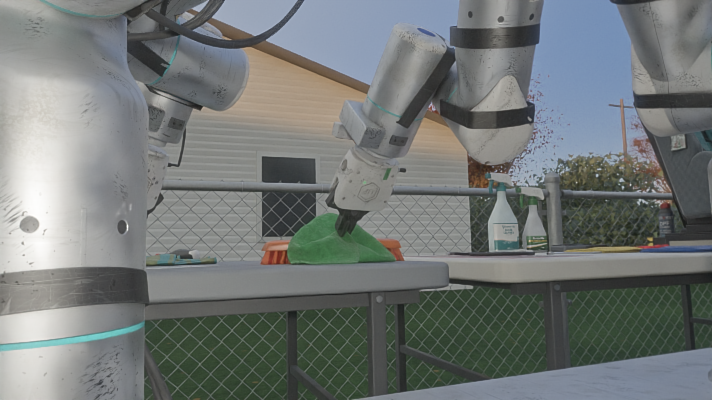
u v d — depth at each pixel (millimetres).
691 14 582
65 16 302
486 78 658
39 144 256
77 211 265
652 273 1015
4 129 250
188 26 435
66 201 261
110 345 275
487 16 616
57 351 253
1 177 248
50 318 252
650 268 1013
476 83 667
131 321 293
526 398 548
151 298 667
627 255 1023
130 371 290
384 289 787
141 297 299
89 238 269
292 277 736
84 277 263
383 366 801
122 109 293
